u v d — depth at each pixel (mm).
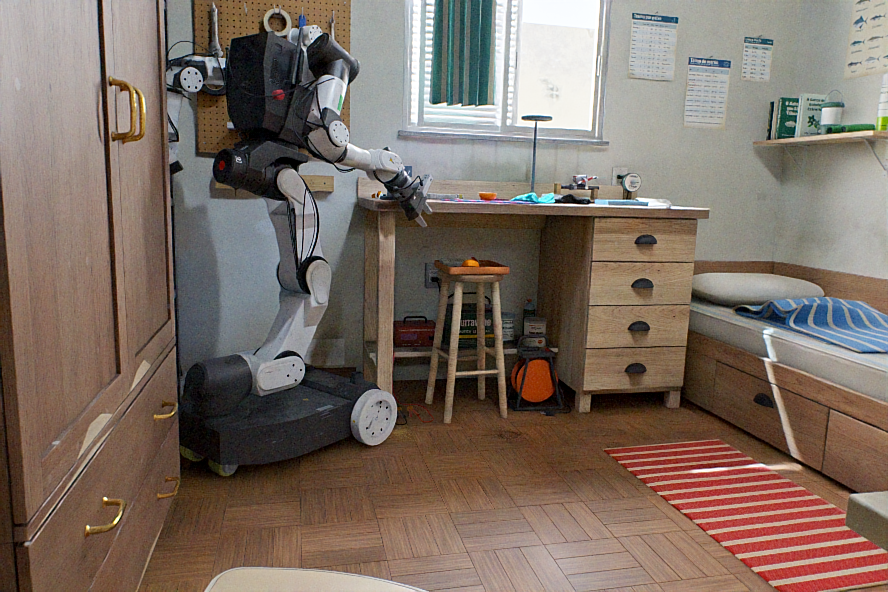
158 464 1534
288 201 2153
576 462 2259
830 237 3137
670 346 2808
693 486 2090
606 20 3111
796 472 2235
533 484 2079
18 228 762
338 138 1941
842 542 1778
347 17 2809
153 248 1530
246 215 2868
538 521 1846
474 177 3073
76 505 958
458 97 2879
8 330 744
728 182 3383
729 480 2145
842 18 3062
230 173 2011
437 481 2078
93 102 1077
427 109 3036
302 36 2054
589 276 2674
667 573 1613
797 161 3340
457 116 3060
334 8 2791
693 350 2893
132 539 1286
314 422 2177
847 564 1671
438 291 3123
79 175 1004
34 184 830
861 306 2751
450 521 1831
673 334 2791
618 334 2731
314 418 2175
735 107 3322
